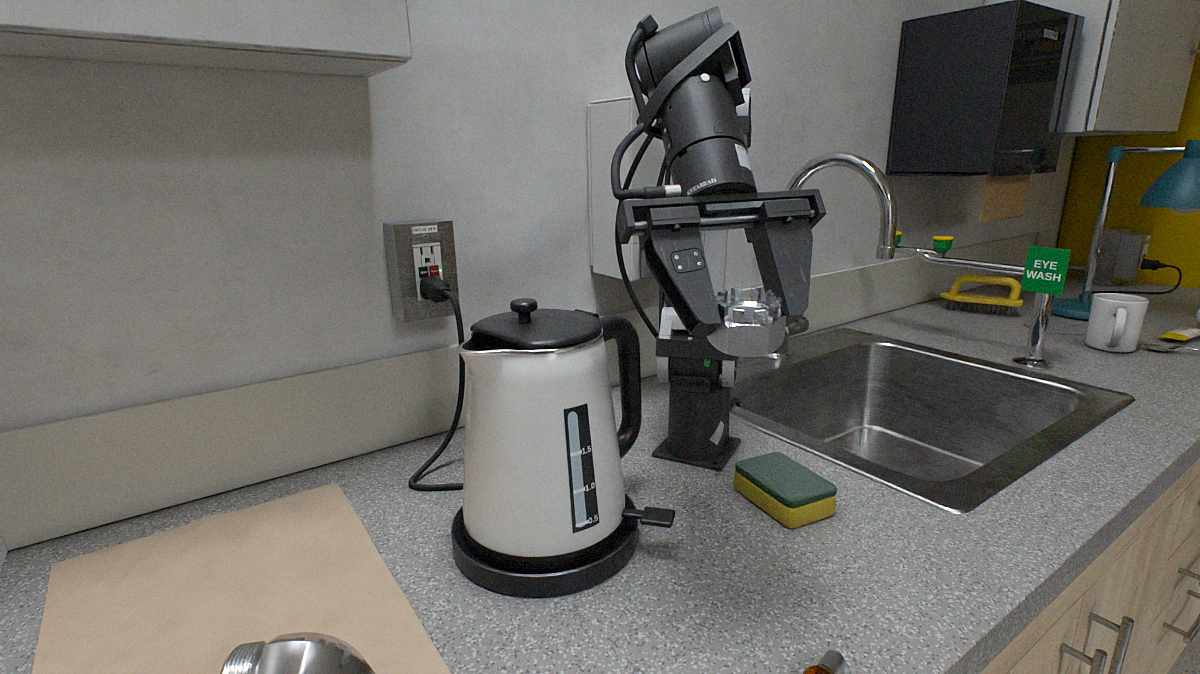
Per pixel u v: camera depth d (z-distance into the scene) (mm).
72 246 594
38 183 571
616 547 568
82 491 631
